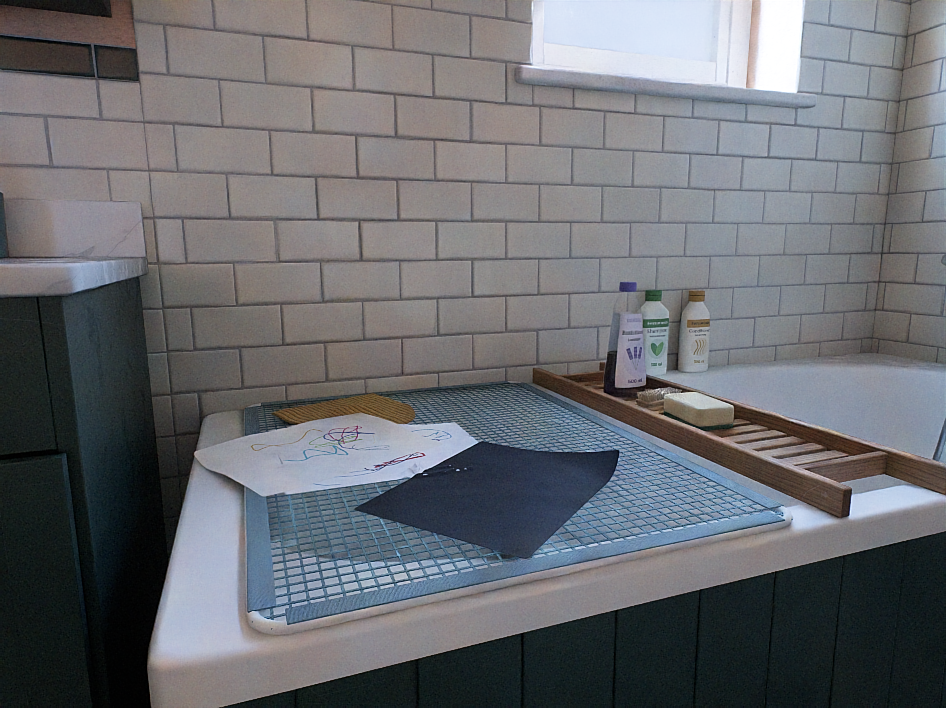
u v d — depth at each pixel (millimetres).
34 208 966
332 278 1162
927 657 779
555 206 1301
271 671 462
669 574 586
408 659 501
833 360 1575
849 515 675
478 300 1274
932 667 786
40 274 563
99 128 996
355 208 1157
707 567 602
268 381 1152
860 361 1559
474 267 1259
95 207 993
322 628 480
